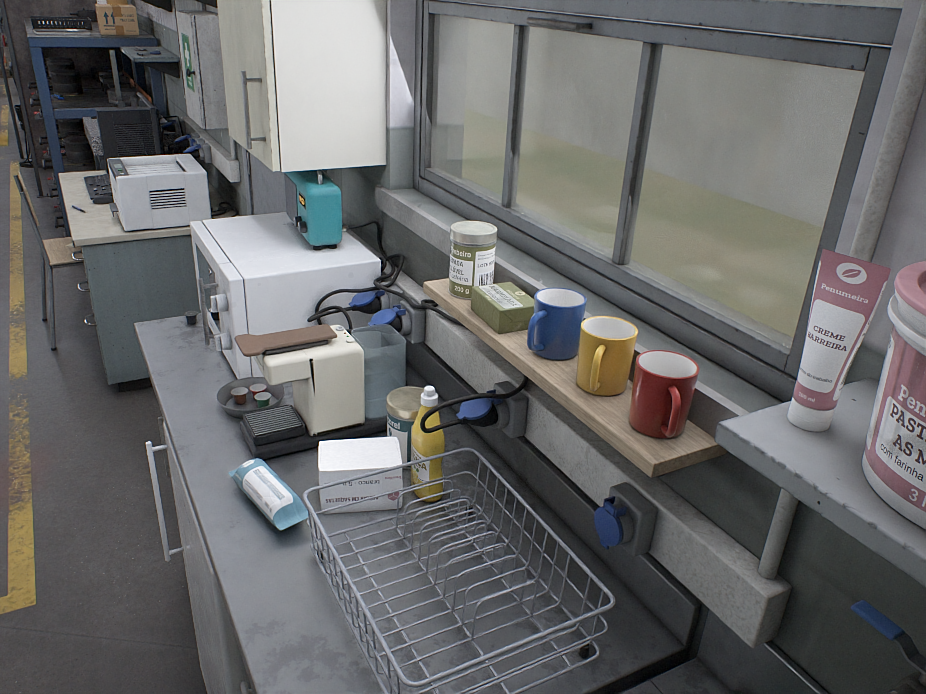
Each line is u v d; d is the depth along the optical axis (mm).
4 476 2850
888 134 700
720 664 1053
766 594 912
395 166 1822
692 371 974
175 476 1638
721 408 961
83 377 3552
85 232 3143
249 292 1652
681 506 1058
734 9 930
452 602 1171
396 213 1784
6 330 3962
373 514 1353
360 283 1773
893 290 750
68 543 2539
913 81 674
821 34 834
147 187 3125
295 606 1150
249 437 1506
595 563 1264
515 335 1238
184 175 3175
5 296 4357
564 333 1137
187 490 1431
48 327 4016
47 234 5365
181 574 2433
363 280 1774
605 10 1136
